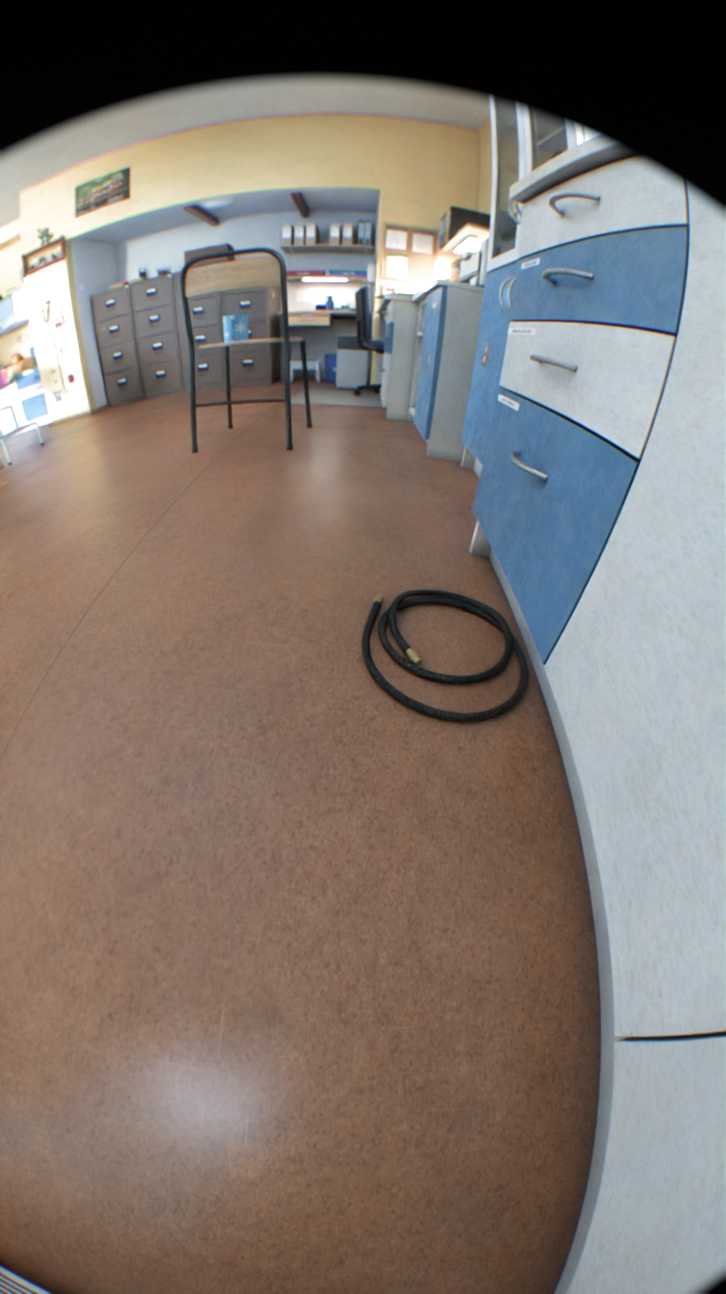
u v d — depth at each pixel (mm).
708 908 179
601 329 207
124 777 496
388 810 476
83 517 997
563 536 404
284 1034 334
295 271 1923
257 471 1139
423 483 1100
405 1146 261
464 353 924
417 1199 220
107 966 361
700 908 186
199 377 2641
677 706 237
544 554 458
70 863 426
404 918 403
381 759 517
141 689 583
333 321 2525
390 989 360
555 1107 267
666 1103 139
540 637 483
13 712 559
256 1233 194
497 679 603
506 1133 258
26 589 774
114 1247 152
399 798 485
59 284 1385
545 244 196
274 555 801
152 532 890
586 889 411
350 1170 246
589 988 342
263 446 1337
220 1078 304
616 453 268
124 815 466
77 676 602
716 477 155
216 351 2430
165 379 2626
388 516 929
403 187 839
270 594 717
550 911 400
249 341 970
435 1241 181
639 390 200
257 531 869
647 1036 194
